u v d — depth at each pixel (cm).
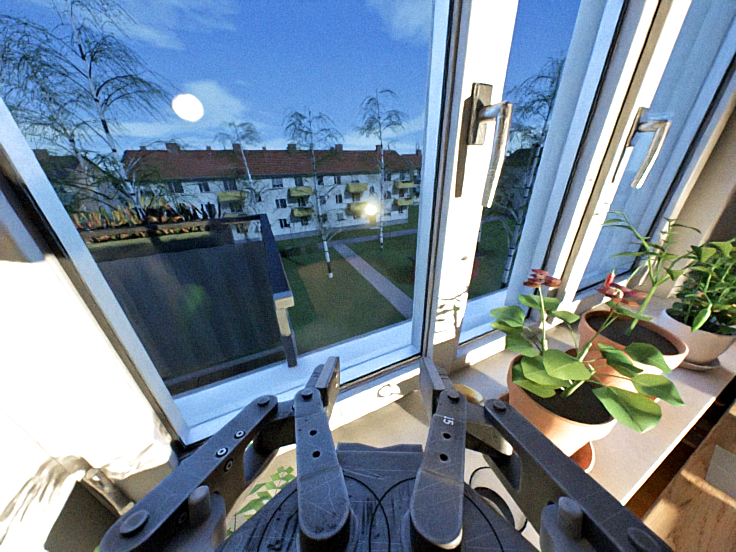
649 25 43.0
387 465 7.6
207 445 8.2
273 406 10.2
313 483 6.2
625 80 45.8
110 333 25.9
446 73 31.0
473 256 46.2
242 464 8.5
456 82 30.6
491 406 10.2
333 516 5.4
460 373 59.6
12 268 19.1
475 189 37.0
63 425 24.9
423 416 49.7
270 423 10.1
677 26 43.1
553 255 62.1
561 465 7.4
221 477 7.6
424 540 5.0
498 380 57.4
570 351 62.7
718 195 74.3
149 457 30.5
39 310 20.7
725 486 46.5
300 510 5.5
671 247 85.1
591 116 49.7
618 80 45.5
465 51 28.6
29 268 19.6
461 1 27.8
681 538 40.4
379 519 6.1
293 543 5.6
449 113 32.5
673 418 48.0
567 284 63.9
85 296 23.9
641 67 45.0
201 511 6.5
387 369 48.8
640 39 43.4
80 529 29.0
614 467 40.6
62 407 24.2
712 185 74.9
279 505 6.4
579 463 40.4
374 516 6.1
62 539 26.9
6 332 20.4
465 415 9.6
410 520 5.4
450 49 29.9
